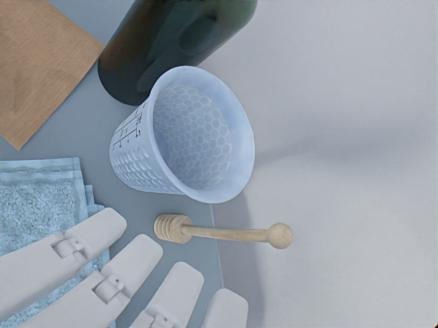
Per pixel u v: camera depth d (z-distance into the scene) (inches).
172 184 3.79
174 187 3.83
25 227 4.24
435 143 2.56
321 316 2.90
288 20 8.25
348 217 3.97
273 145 7.52
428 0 3.39
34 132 6.26
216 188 3.87
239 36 10.80
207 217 6.11
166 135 7.13
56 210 4.73
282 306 4.14
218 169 4.70
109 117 7.51
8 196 4.62
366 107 4.69
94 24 10.03
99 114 7.46
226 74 11.09
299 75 7.30
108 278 2.08
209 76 5.48
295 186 6.05
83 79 8.12
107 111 7.63
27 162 5.59
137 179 4.88
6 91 6.76
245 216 7.42
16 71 7.32
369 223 3.34
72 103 7.38
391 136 3.74
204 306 4.08
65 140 6.51
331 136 5.51
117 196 5.88
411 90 3.54
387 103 4.12
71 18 9.78
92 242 2.58
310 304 3.43
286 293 4.32
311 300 3.49
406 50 3.88
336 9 6.30
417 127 3.13
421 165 2.71
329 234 4.24
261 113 8.52
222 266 7.21
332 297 3.03
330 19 6.48
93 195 5.70
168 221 5.16
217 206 8.97
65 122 6.88
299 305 3.70
